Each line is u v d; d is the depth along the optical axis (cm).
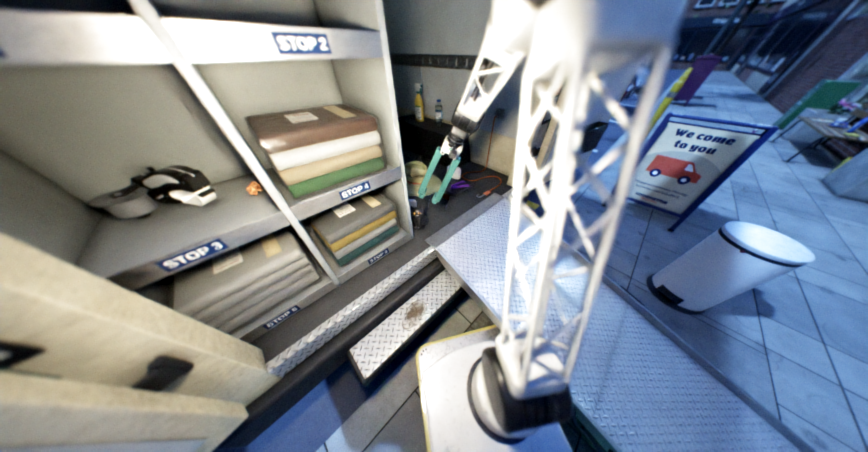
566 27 17.1
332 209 86.9
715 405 87.2
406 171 139.6
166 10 48.8
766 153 340.0
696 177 172.7
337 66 73.9
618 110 21.6
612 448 68.1
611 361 87.8
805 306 136.2
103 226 52.5
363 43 48.6
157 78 52.4
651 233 190.3
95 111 48.8
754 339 120.5
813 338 121.2
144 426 35.5
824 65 523.6
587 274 113.0
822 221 204.2
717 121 157.0
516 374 35.3
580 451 86.6
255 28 36.2
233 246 50.4
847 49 480.3
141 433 35.6
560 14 17.6
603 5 15.1
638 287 146.8
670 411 81.6
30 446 26.3
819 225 199.5
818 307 135.7
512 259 33.3
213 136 64.1
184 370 41.8
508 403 36.2
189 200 59.5
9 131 43.3
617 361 88.4
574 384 79.2
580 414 72.5
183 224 53.2
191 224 53.2
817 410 96.8
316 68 73.6
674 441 75.8
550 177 148.3
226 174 70.6
